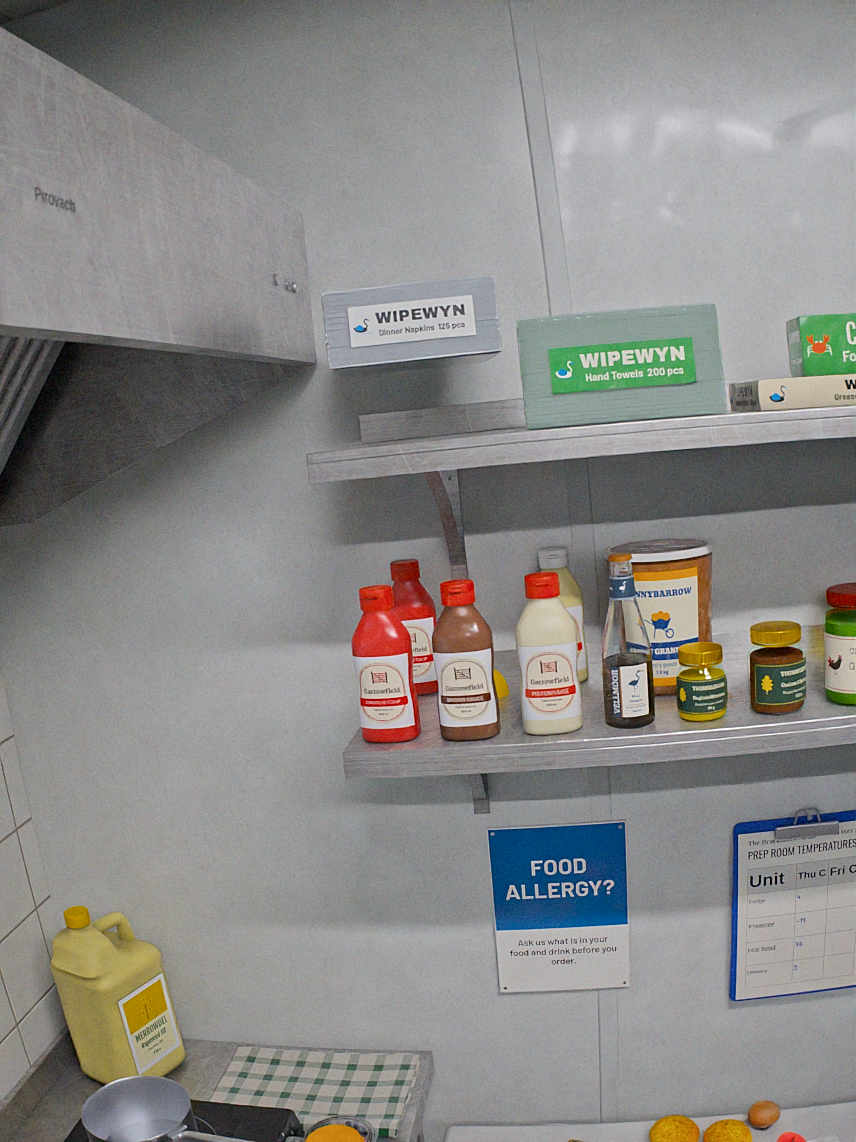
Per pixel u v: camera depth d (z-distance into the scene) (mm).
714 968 1439
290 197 1372
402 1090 1418
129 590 1505
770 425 1025
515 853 1454
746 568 1343
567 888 1449
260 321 1146
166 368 1427
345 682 1467
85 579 1516
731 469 1327
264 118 1359
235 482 1450
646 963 1457
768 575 1339
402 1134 1316
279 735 1499
